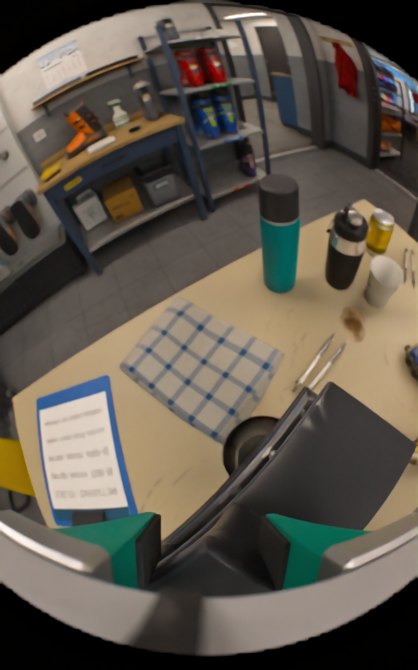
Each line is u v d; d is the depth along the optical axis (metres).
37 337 1.667
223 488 0.228
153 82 1.206
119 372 0.545
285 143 2.388
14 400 0.565
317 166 2.044
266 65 2.816
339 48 0.770
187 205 2.007
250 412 0.452
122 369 0.528
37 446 0.490
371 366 0.441
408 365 0.412
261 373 0.478
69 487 0.429
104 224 1.752
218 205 1.929
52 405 0.533
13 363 1.608
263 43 2.235
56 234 1.618
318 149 2.240
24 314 1.830
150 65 1.035
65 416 0.512
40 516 1.021
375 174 1.897
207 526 0.132
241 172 1.913
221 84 1.077
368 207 0.649
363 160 1.962
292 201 0.363
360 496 0.119
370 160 1.859
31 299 1.765
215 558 0.051
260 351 0.500
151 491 0.413
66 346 1.564
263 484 0.139
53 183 1.117
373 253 0.545
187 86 1.203
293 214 0.385
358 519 0.111
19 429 0.520
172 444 0.452
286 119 2.593
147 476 0.429
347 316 0.502
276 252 0.456
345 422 0.145
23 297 1.658
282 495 0.133
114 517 0.389
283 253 0.454
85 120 1.096
